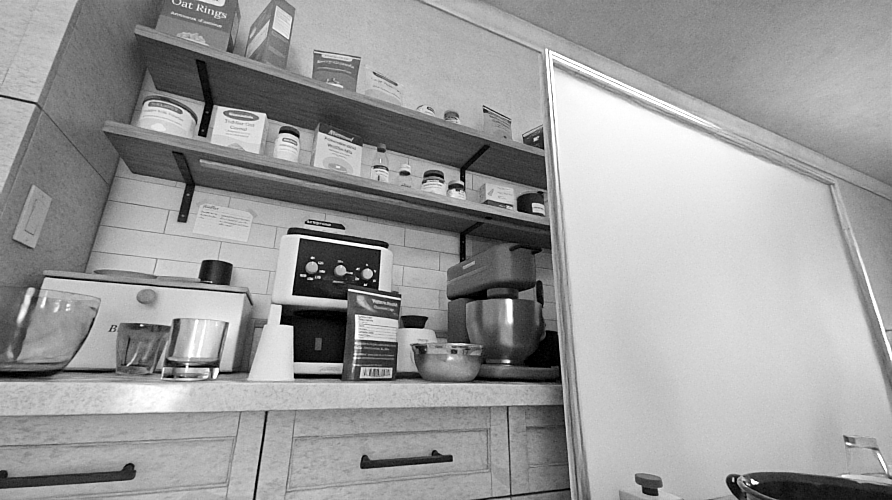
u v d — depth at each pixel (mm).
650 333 820
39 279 815
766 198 1215
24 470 463
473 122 1717
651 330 824
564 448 779
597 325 760
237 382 554
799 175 1371
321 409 578
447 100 1687
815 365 1075
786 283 1127
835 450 1006
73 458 483
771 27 1964
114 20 963
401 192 1187
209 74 1120
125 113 1100
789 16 1901
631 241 874
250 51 1253
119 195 1077
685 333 870
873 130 2754
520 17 1939
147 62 1083
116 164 1091
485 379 950
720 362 896
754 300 1029
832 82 2318
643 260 875
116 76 1016
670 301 877
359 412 628
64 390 466
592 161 890
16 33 749
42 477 433
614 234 855
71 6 796
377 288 837
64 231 881
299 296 767
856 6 1836
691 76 2299
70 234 908
